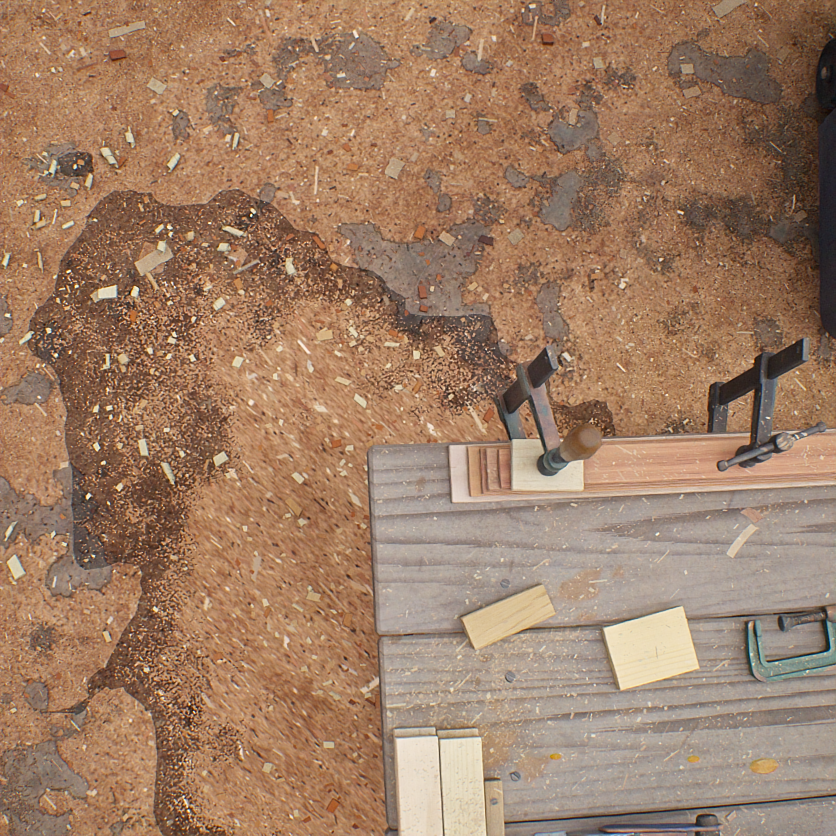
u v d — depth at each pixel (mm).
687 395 2255
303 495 2158
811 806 1366
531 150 2301
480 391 2225
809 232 2322
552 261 2272
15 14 2261
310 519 2152
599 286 2272
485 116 2304
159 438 2167
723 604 1393
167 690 2103
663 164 2318
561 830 1341
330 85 2287
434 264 2253
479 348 2237
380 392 2207
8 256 2183
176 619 2119
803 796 1370
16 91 2239
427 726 1342
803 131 2353
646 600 1386
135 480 2151
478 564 1377
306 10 2307
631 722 1365
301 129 2271
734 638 1388
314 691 2109
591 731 1360
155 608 2120
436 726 1347
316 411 2190
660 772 1359
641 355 2259
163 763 2084
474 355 2234
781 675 1374
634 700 1369
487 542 1382
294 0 2309
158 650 2109
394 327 2230
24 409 2155
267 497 2157
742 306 2289
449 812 1295
